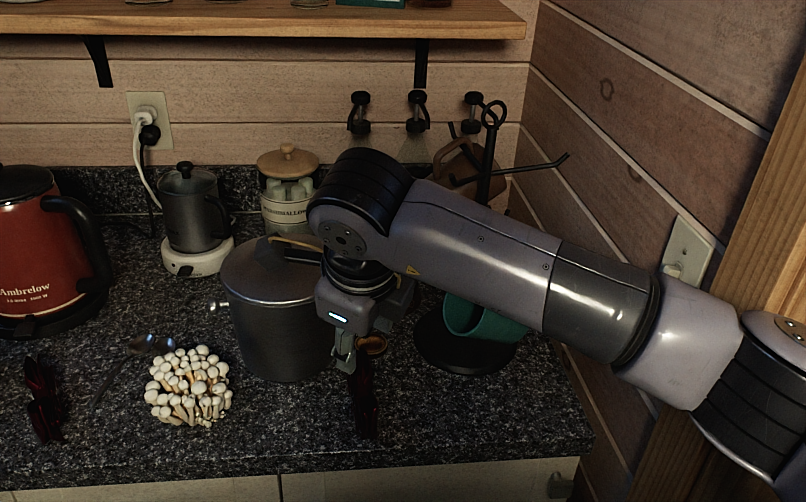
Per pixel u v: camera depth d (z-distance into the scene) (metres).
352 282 0.476
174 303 0.963
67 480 0.709
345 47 1.084
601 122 0.841
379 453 0.738
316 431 0.755
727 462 0.616
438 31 0.865
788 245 0.481
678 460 0.643
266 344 0.778
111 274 0.879
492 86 1.151
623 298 0.387
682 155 0.650
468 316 0.836
